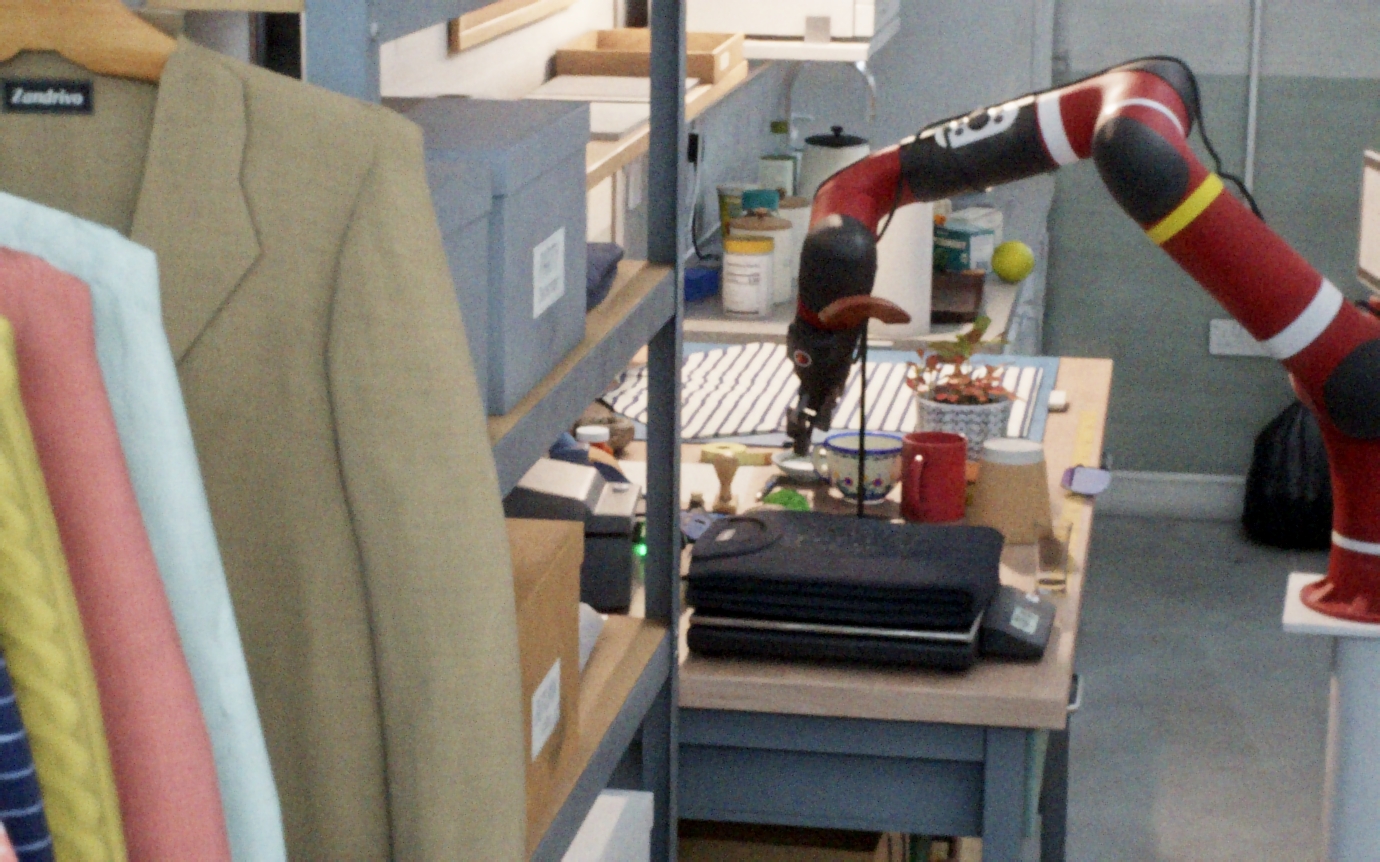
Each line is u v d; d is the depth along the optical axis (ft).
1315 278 11.946
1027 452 12.292
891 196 12.795
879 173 12.757
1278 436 23.995
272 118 5.321
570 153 8.327
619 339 8.952
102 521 3.753
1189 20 24.223
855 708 10.473
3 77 5.438
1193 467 24.969
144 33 5.333
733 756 10.841
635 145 12.575
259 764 4.060
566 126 8.256
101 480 3.753
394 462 5.352
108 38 5.345
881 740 10.603
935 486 12.617
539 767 8.341
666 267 9.898
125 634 3.769
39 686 3.520
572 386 8.280
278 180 5.343
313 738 5.523
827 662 10.707
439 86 12.533
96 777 3.557
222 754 4.038
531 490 11.202
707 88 14.425
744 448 13.690
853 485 12.866
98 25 5.343
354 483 5.383
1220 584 23.066
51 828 3.549
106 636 3.764
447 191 6.937
